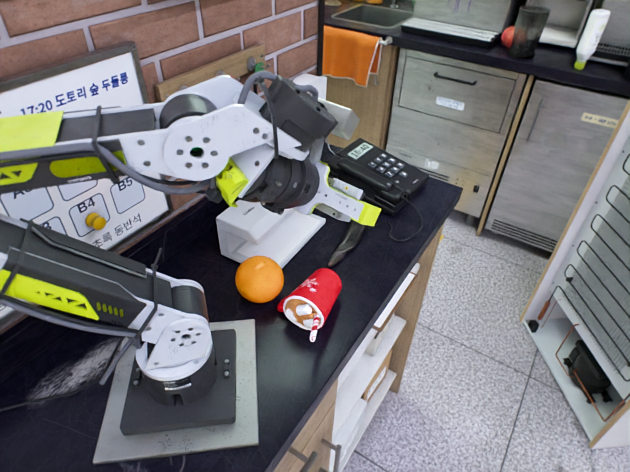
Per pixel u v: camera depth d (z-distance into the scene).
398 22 2.314
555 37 1.848
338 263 0.820
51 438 0.560
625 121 1.276
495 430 1.508
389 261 0.828
